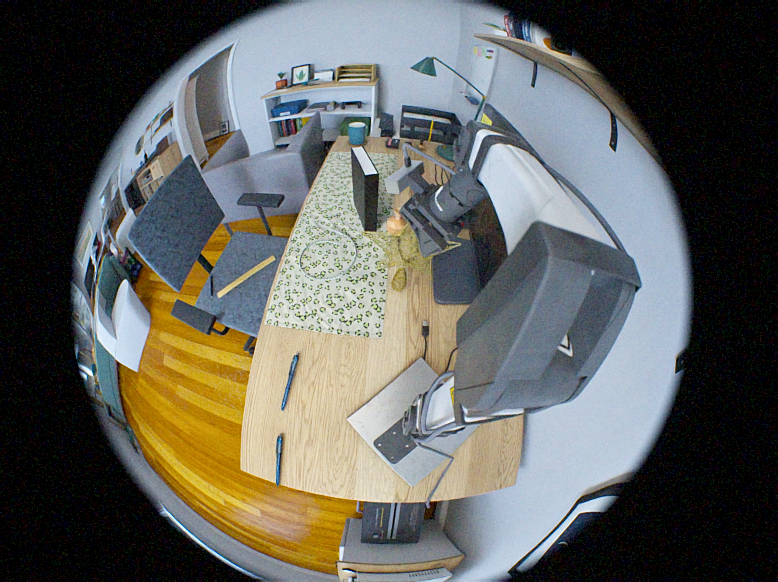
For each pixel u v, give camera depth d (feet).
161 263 1.908
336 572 1.347
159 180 5.105
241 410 3.435
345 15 1.555
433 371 1.636
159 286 4.470
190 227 2.303
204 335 4.023
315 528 2.407
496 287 0.380
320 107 4.524
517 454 1.337
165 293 4.390
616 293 0.251
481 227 1.662
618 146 0.416
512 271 0.327
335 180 2.646
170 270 2.091
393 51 3.351
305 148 3.381
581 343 0.340
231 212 3.984
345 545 1.515
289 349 1.693
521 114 1.662
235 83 3.503
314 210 2.378
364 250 2.147
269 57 2.944
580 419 0.925
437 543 1.563
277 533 2.117
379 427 1.437
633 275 0.223
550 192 0.364
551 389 0.358
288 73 3.812
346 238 2.205
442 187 1.080
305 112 4.593
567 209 0.333
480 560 0.584
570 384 0.355
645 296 0.531
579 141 0.922
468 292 1.946
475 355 0.441
